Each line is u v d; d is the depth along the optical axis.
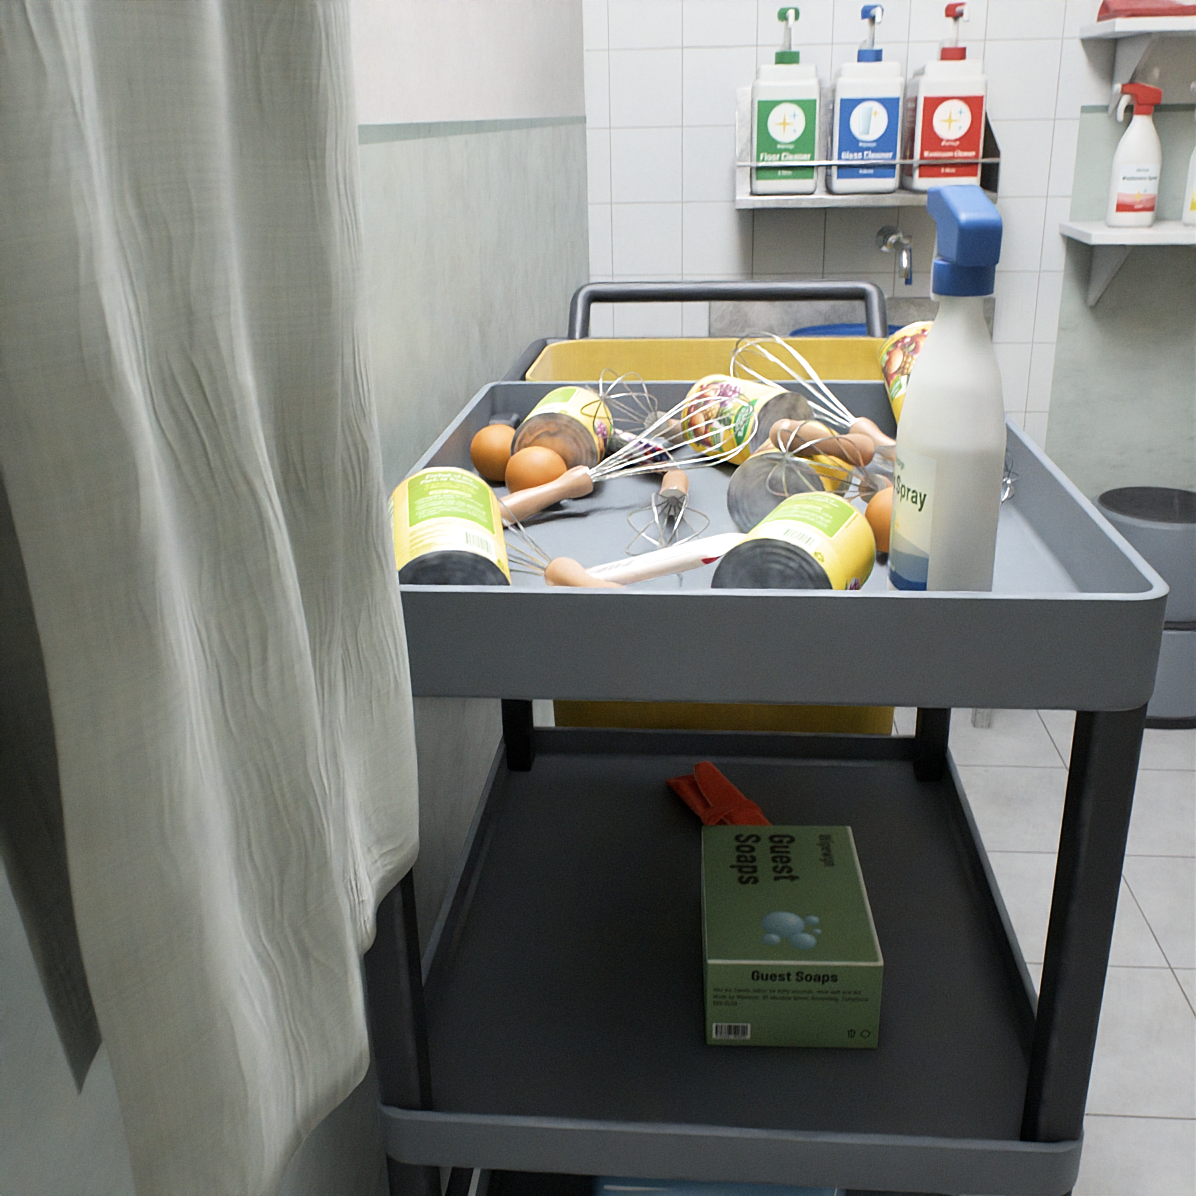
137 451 0.312
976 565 0.730
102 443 0.300
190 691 0.354
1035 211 2.579
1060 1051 0.791
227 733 0.392
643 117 2.584
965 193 0.703
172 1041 0.359
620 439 1.133
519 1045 0.960
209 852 0.367
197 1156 0.375
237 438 0.379
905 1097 0.900
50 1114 0.533
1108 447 2.741
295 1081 0.432
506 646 0.714
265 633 0.401
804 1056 0.942
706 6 2.498
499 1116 0.848
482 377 1.496
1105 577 0.774
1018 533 0.955
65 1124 0.546
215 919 0.370
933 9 2.462
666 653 0.706
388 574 0.571
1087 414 2.720
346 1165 0.973
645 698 0.718
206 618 0.379
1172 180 2.535
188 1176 0.374
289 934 0.426
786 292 1.524
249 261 0.410
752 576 0.734
